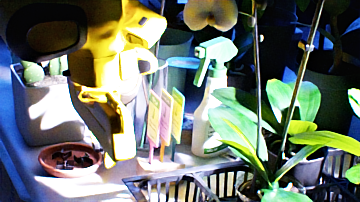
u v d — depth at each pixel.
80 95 1.308
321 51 1.835
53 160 1.637
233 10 1.191
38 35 1.169
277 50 1.987
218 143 1.692
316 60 1.828
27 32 1.161
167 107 1.530
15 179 2.257
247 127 1.431
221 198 1.426
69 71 1.266
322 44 3.826
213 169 1.518
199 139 1.677
